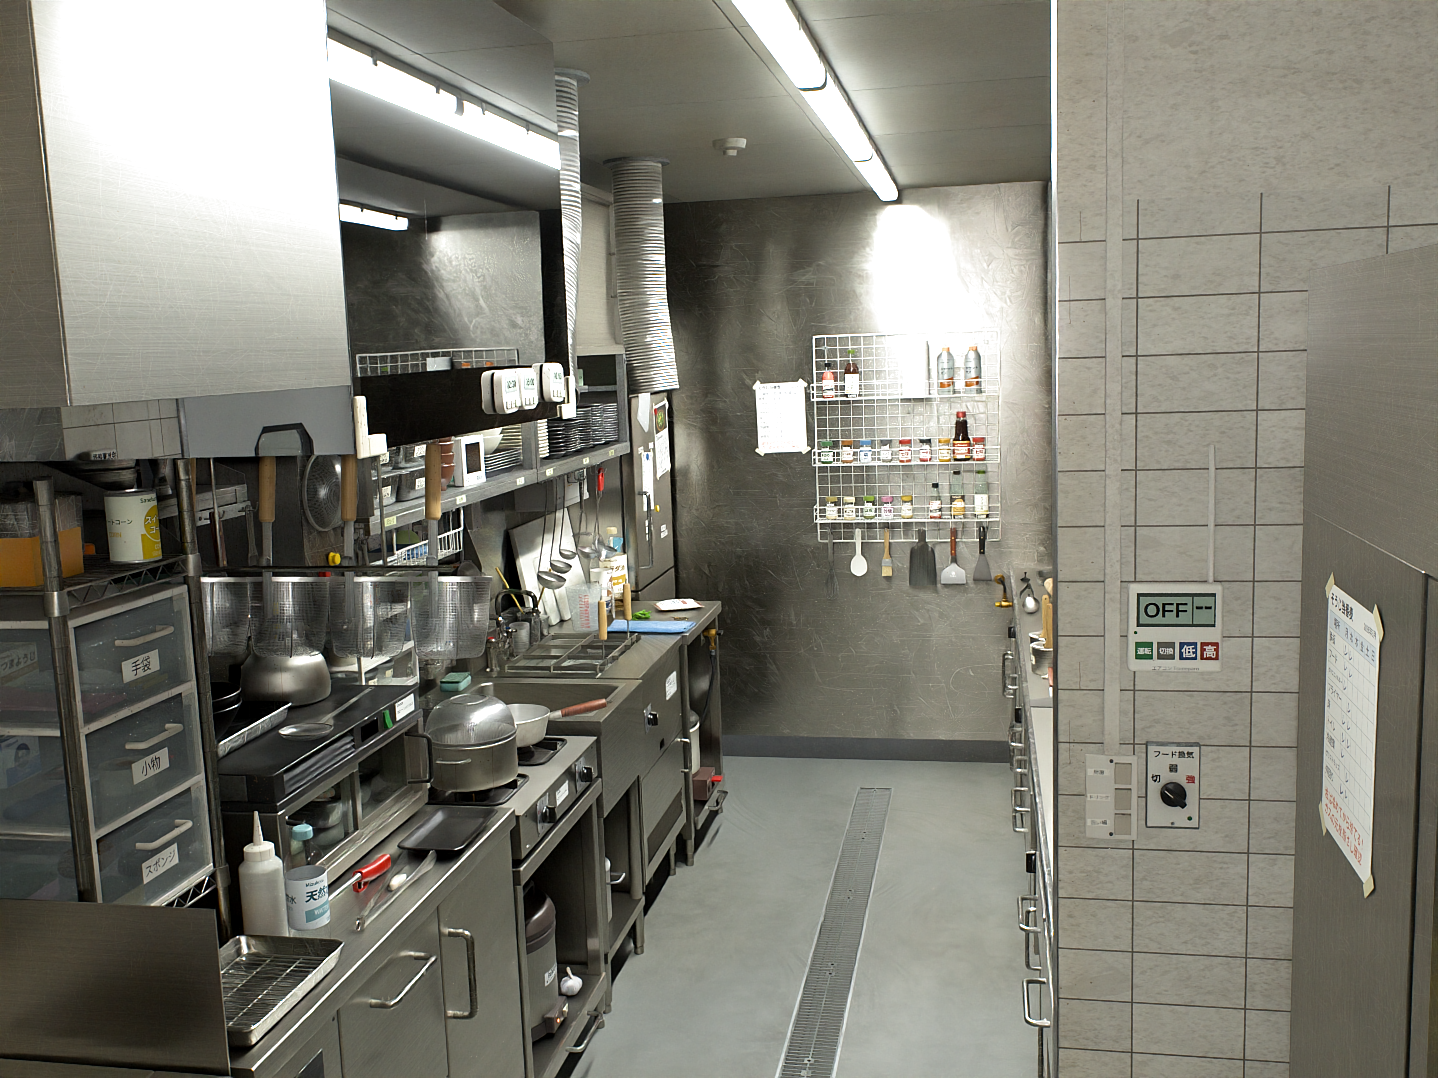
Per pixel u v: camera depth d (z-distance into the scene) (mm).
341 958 2226
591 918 3614
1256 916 1831
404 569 2172
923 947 4081
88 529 2519
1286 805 1802
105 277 1253
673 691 4553
